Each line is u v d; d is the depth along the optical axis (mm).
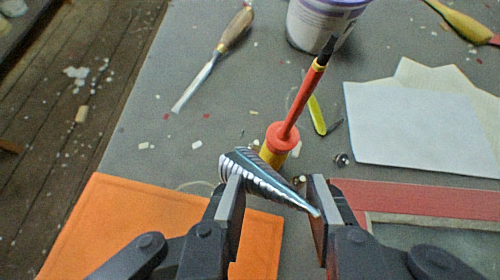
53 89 1357
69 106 1307
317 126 306
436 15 442
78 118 1253
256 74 354
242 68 358
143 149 288
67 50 1504
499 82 368
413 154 299
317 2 296
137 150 287
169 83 338
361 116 324
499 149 310
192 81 342
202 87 337
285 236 249
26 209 1046
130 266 61
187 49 372
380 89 348
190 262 60
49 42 1530
